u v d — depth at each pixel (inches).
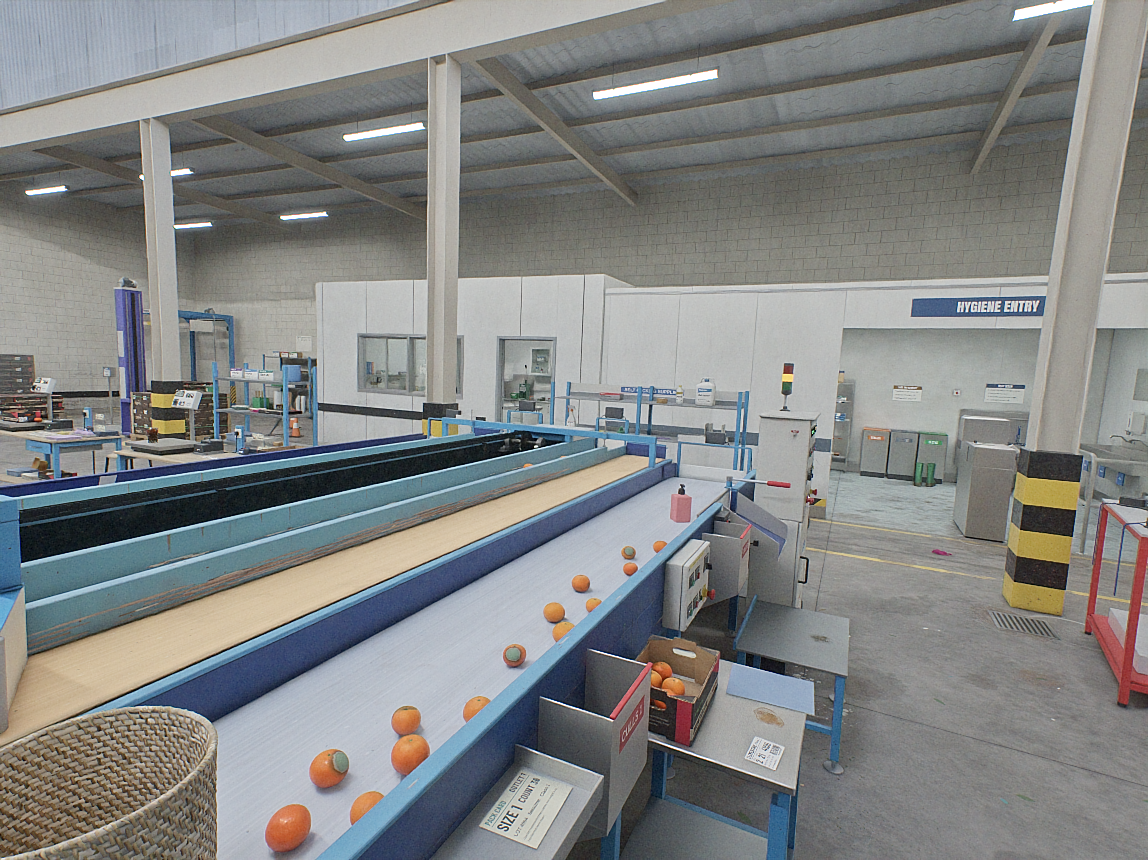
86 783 31.38
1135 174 347.60
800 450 125.66
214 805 29.34
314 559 70.82
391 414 386.75
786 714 62.18
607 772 44.89
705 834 70.82
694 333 298.64
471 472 117.22
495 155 427.01
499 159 433.88
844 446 423.05
